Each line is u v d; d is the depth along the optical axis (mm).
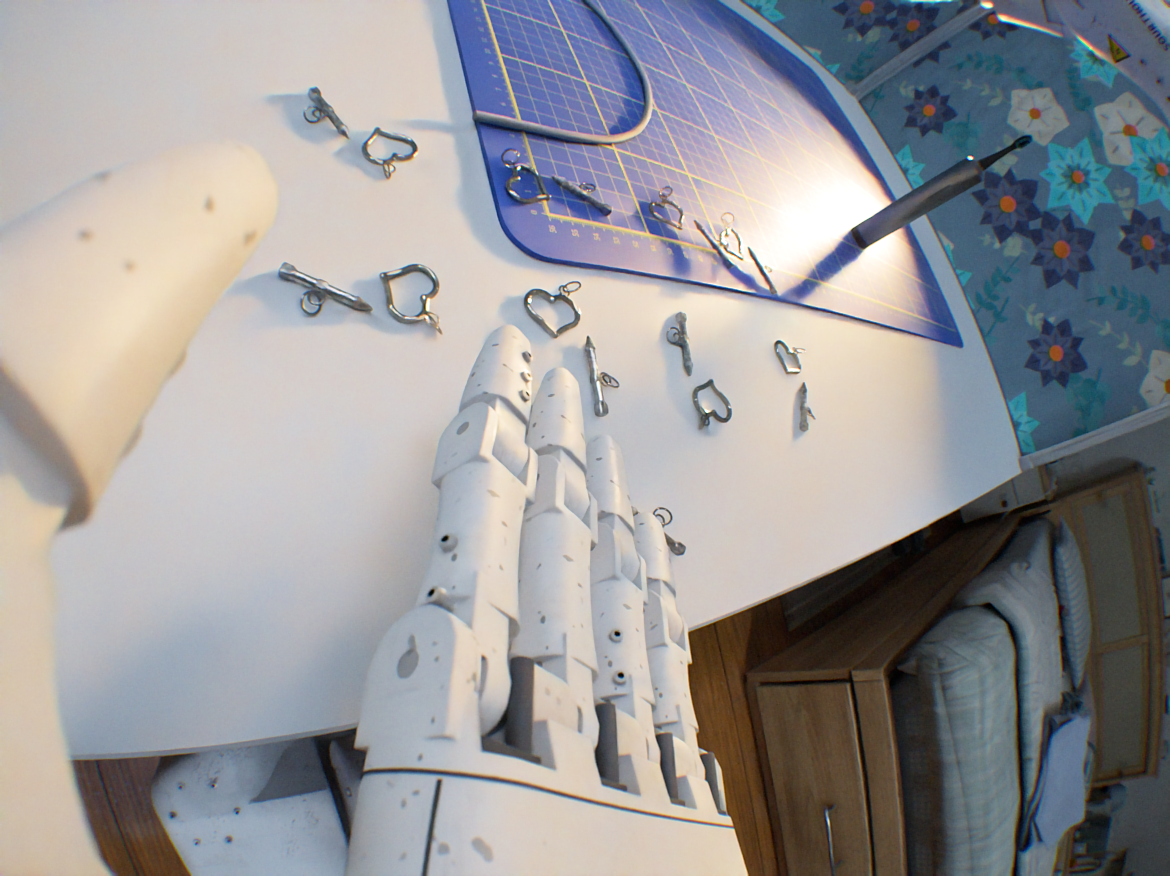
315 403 123
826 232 347
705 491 190
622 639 98
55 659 70
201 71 122
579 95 226
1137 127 370
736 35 444
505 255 171
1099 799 1466
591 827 52
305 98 144
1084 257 498
